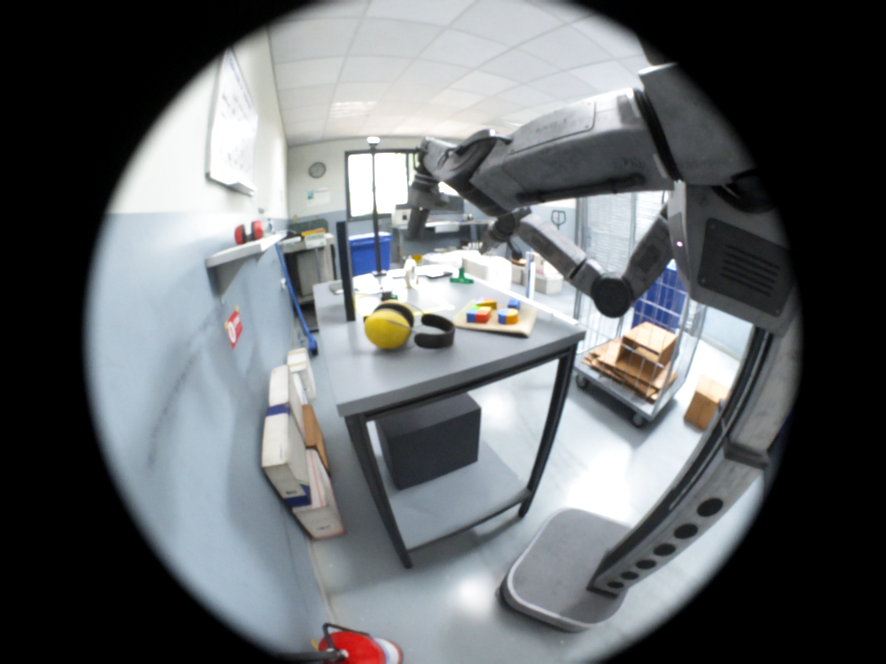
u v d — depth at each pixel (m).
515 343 0.618
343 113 2.687
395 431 0.891
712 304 0.204
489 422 1.667
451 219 5.231
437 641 0.528
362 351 0.603
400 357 0.577
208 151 0.487
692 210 0.167
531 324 0.682
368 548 0.923
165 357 0.343
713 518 0.239
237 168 0.844
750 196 0.095
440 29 1.036
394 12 0.779
